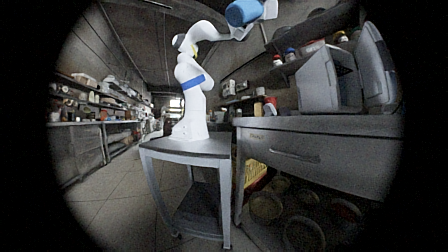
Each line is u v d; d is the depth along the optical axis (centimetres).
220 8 107.1
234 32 20.5
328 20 20.7
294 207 35.0
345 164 8.1
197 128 36.6
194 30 33.8
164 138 36.6
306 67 24.3
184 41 38.4
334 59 17.0
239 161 37.3
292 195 45.2
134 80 264.5
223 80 170.4
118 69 149.8
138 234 20.8
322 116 12.2
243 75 121.5
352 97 14.7
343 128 8.9
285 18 53.6
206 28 32.4
